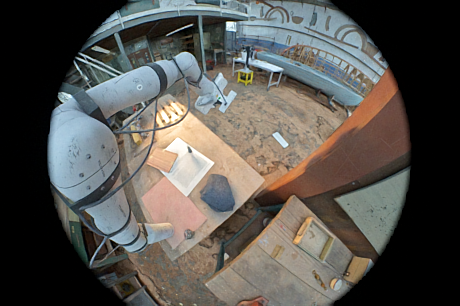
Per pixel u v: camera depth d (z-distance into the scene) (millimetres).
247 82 2920
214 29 3187
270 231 455
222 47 3800
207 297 609
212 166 712
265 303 215
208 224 522
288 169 1562
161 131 878
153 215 517
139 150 744
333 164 274
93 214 56
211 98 369
